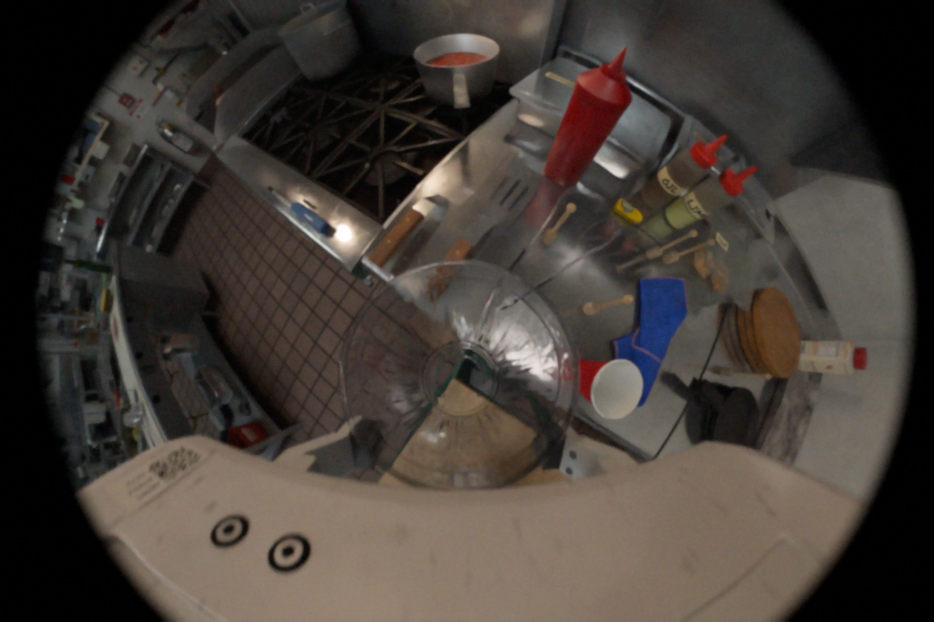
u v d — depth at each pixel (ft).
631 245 1.133
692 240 1.133
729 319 1.078
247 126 1.437
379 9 0.988
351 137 1.382
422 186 1.184
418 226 1.160
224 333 4.197
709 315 1.085
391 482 1.135
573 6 0.719
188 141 3.162
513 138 1.211
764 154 0.722
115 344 1.217
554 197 1.165
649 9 0.495
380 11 1.010
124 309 1.614
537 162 1.190
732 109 0.686
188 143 3.196
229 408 3.250
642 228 1.143
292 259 4.312
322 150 1.449
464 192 1.170
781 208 0.863
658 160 1.194
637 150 0.947
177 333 2.842
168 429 1.440
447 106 1.418
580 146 0.844
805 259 0.847
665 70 0.800
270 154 1.394
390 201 1.501
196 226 4.583
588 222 1.149
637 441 1.029
